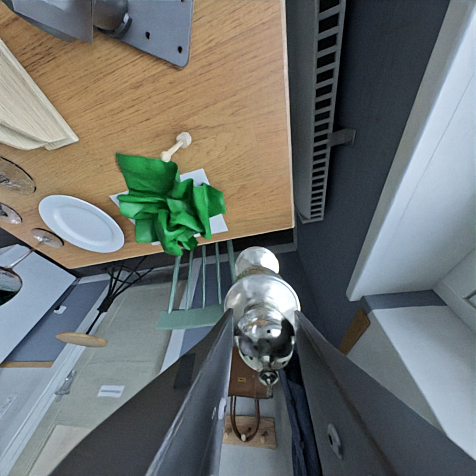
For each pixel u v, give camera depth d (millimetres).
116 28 190
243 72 225
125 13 183
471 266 310
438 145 190
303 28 291
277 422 731
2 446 950
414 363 321
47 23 114
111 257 523
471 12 128
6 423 1047
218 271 706
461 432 255
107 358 1265
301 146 426
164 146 293
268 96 241
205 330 1122
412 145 194
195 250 1592
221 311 607
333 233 555
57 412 1079
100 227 425
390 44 228
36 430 1038
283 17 193
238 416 767
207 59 218
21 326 1494
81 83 239
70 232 437
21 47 217
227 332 76
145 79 233
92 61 223
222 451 715
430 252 311
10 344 1417
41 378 1205
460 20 134
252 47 209
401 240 293
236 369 811
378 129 278
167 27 194
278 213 382
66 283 1869
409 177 216
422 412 299
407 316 376
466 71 149
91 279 1927
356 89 313
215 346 61
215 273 1470
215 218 399
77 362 1299
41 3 107
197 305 1283
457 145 189
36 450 966
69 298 1801
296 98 379
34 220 427
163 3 183
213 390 56
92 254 516
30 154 312
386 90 248
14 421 1030
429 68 162
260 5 187
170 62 221
